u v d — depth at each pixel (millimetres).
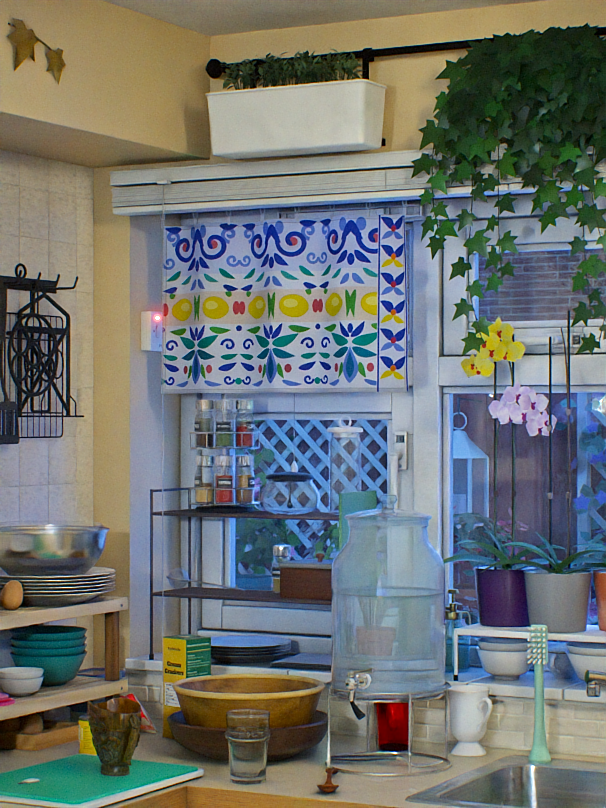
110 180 4058
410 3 3709
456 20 3771
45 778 3285
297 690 3733
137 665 4079
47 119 3515
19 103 3440
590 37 3535
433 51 3724
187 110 3948
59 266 4051
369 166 3773
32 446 3965
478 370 3789
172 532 4270
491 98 3624
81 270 4123
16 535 3656
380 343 3862
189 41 3956
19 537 3654
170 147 3890
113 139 3735
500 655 3735
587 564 3725
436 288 4006
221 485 4022
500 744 3709
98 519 4154
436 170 3711
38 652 3713
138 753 3645
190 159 4027
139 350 4154
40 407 3990
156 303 4215
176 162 4069
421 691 3429
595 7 3638
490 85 3618
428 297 4014
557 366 3880
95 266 4162
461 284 3994
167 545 4251
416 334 4026
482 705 3607
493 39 3658
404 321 3840
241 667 3962
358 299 3865
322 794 3250
